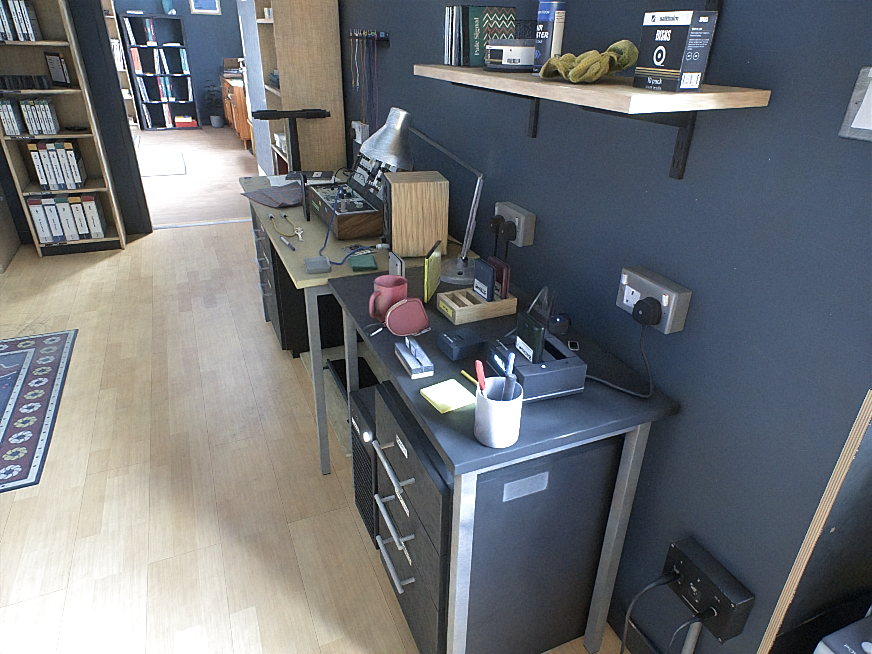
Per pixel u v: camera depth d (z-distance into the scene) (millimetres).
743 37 905
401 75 2221
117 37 8096
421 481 1144
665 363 1171
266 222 2089
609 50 995
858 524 962
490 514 1119
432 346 1263
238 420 2252
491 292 1376
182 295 3294
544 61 1103
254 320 3027
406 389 1109
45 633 1465
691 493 1167
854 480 884
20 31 3291
